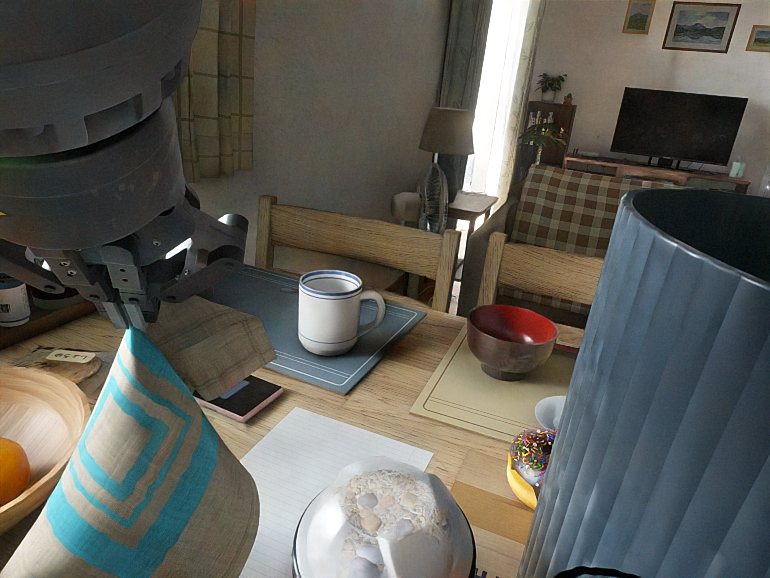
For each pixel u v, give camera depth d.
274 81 1.491
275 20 1.436
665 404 0.196
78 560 0.302
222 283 0.919
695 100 4.747
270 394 0.618
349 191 2.090
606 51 5.119
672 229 0.324
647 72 5.045
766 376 0.163
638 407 0.210
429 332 0.823
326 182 1.900
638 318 0.211
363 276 2.418
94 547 0.303
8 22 0.097
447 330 0.834
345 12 1.763
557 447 0.288
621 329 0.224
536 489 0.470
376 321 0.729
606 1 4.990
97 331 0.738
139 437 0.302
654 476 0.204
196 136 1.120
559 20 5.187
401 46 2.245
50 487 0.410
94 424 0.307
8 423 0.513
